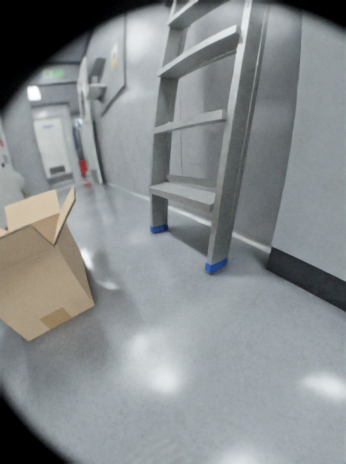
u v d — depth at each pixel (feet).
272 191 1.730
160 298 1.383
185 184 2.760
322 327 1.145
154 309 1.278
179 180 1.918
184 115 2.035
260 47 0.741
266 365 0.925
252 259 1.928
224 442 0.545
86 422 0.510
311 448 0.469
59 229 0.835
